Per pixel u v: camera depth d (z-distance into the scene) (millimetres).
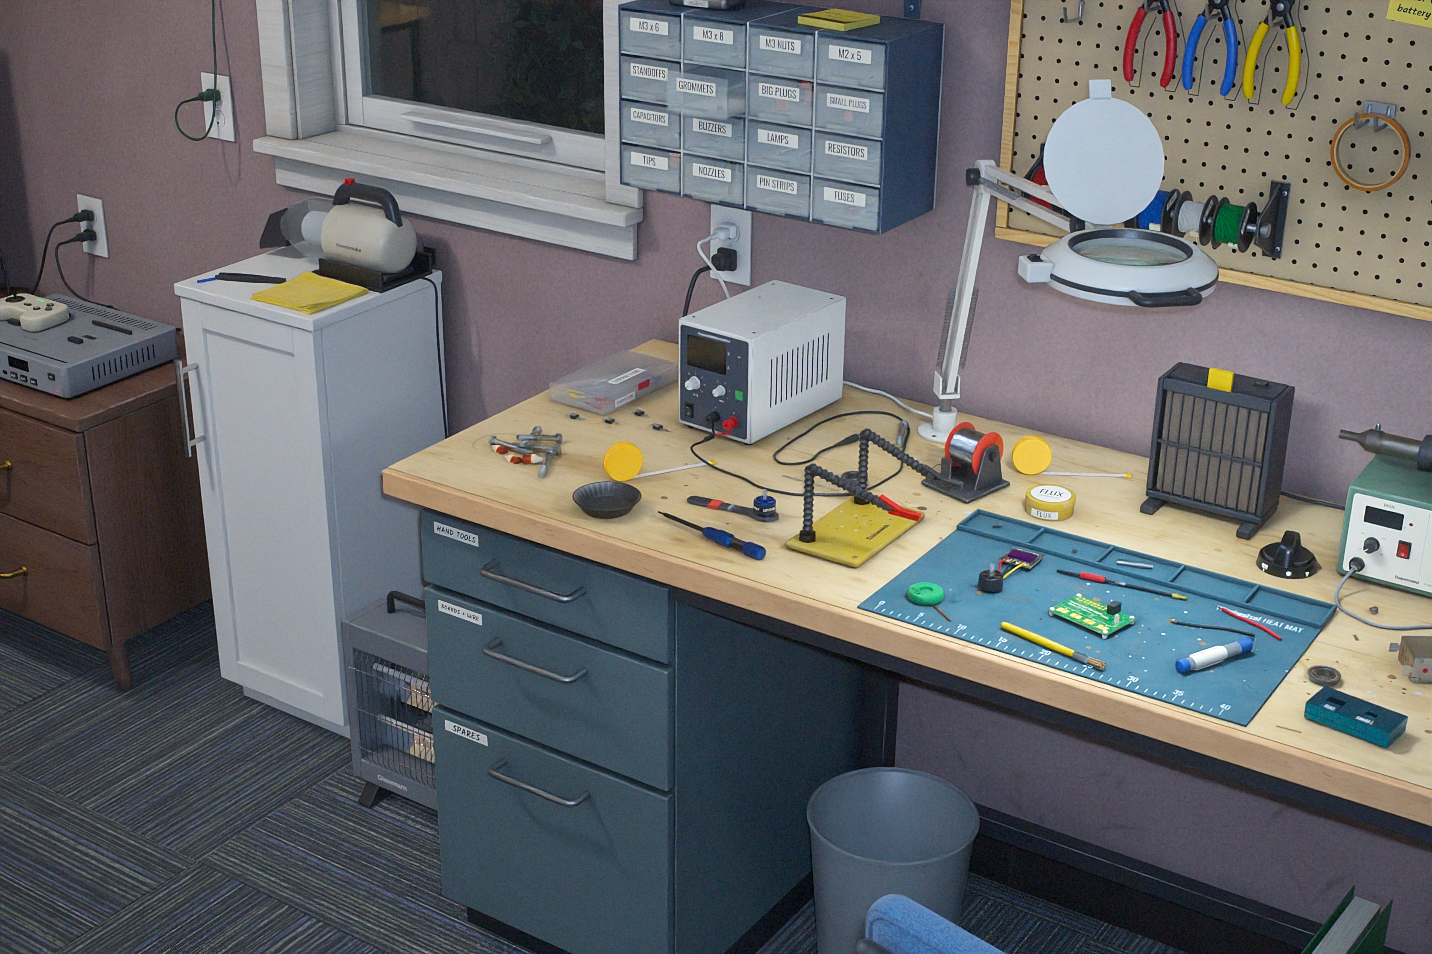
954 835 2690
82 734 3284
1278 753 1882
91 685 3436
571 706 2472
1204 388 2302
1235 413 2297
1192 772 2680
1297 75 2230
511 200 2963
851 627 2129
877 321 2722
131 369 3286
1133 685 1985
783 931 2811
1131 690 1977
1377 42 2185
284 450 3074
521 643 2485
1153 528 2339
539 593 2381
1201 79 2316
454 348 3209
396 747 3115
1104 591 2178
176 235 3511
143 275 3603
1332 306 2344
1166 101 2350
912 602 2149
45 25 3522
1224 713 1935
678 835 2475
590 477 2462
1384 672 2020
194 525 3394
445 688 2599
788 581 2200
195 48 3317
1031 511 2364
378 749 3124
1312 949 2344
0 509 3317
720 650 2454
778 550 2273
